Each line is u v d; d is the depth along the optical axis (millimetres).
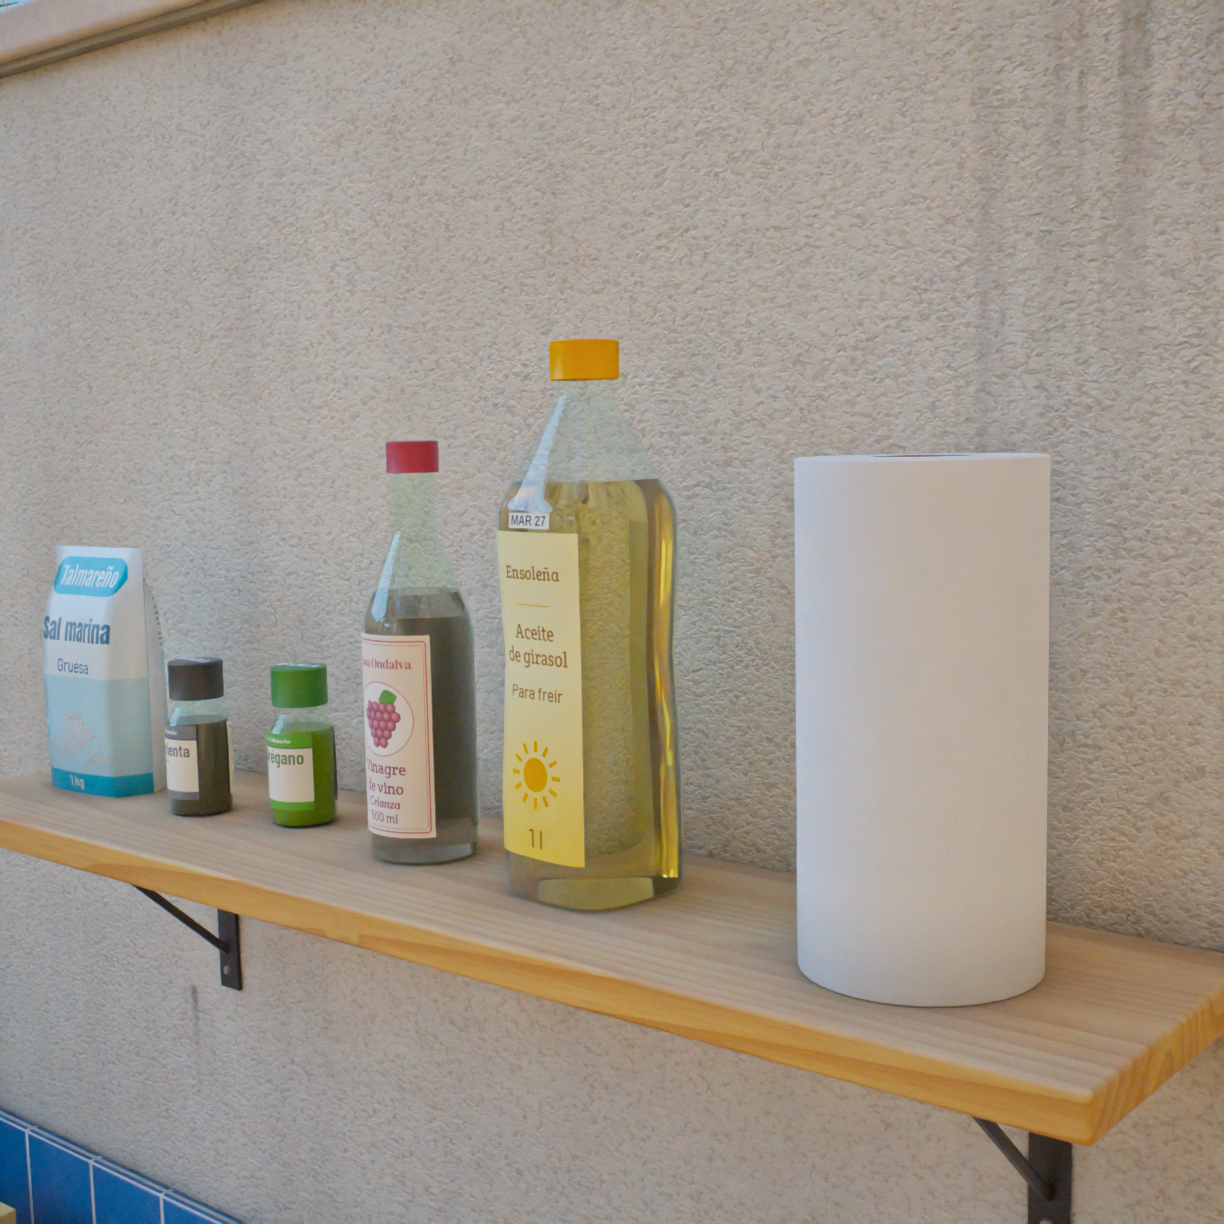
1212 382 725
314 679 1012
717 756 921
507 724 850
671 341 913
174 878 943
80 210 1264
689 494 916
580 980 746
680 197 900
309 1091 1188
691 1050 954
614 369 830
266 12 1104
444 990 1085
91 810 1076
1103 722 773
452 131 1004
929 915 676
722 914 819
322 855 949
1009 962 687
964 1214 847
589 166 938
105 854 987
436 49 1006
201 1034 1268
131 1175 1337
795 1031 672
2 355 1356
